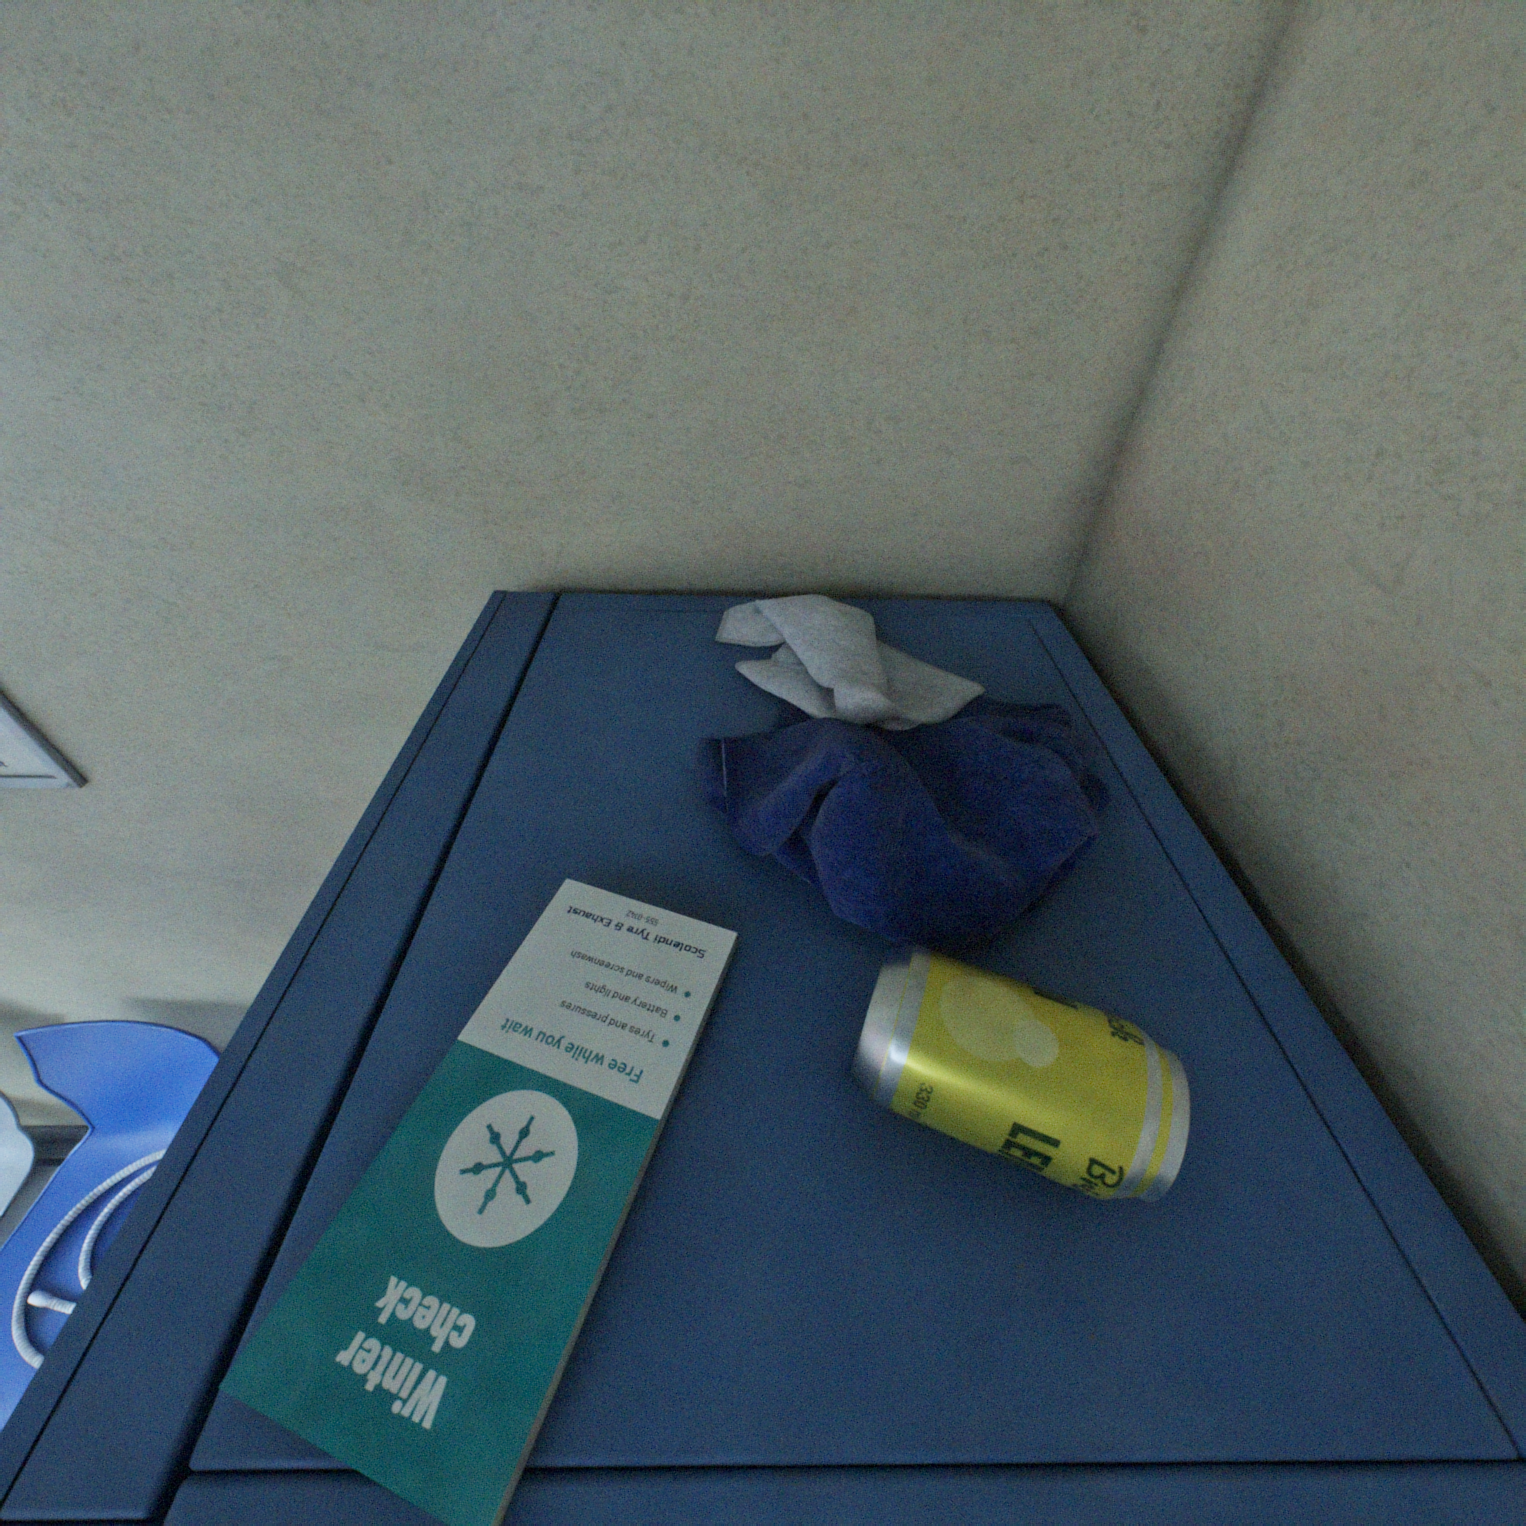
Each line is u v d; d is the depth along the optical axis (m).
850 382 0.511
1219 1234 0.251
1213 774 0.435
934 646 0.548
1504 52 0.273
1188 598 0.462
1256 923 0.355
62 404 0.519
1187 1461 0.208
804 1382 0.218
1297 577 0.371
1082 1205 0.257
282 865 0.925
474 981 0.320
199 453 0.545
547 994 0.303
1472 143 0.284
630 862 0.375
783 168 0.426
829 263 0.460
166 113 0.407
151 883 0.952
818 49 0.390
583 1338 0.225
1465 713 0.284
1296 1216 0.256
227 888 0.962
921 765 0.408
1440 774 0.294
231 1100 0.278
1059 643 0.556
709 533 0.594
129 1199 1.228
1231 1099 0.288
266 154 0.420
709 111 0.407
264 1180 0.257
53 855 0.907
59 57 0.390
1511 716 0.267
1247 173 0.413
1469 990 0.281
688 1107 0.280
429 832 0.388
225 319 0.480
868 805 0.312
